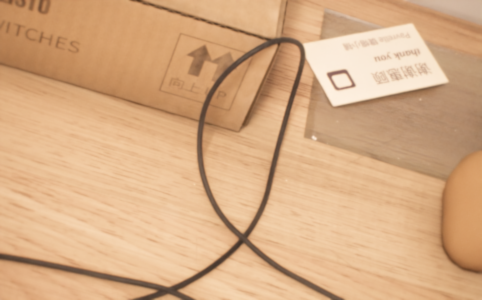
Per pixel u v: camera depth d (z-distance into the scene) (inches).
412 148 34.91
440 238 33.39
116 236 30.70
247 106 32.68
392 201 33.67
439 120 35.78
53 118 32.21
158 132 32.86
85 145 32.00
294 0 36.99
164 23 30.89
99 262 30.16
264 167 33.15
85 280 29.78
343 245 32.40
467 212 32.14
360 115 35.09
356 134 34.65
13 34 31.77
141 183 31.80
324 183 33.39
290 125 34.22
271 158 33.39
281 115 34.33
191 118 33.38
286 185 33.01
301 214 32.60
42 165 31.30
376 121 35.12
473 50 37.84
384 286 32.02
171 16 30.69
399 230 33.17
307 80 35.32
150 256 30.64
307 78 35.37
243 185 32.63
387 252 32.65
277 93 34.75
